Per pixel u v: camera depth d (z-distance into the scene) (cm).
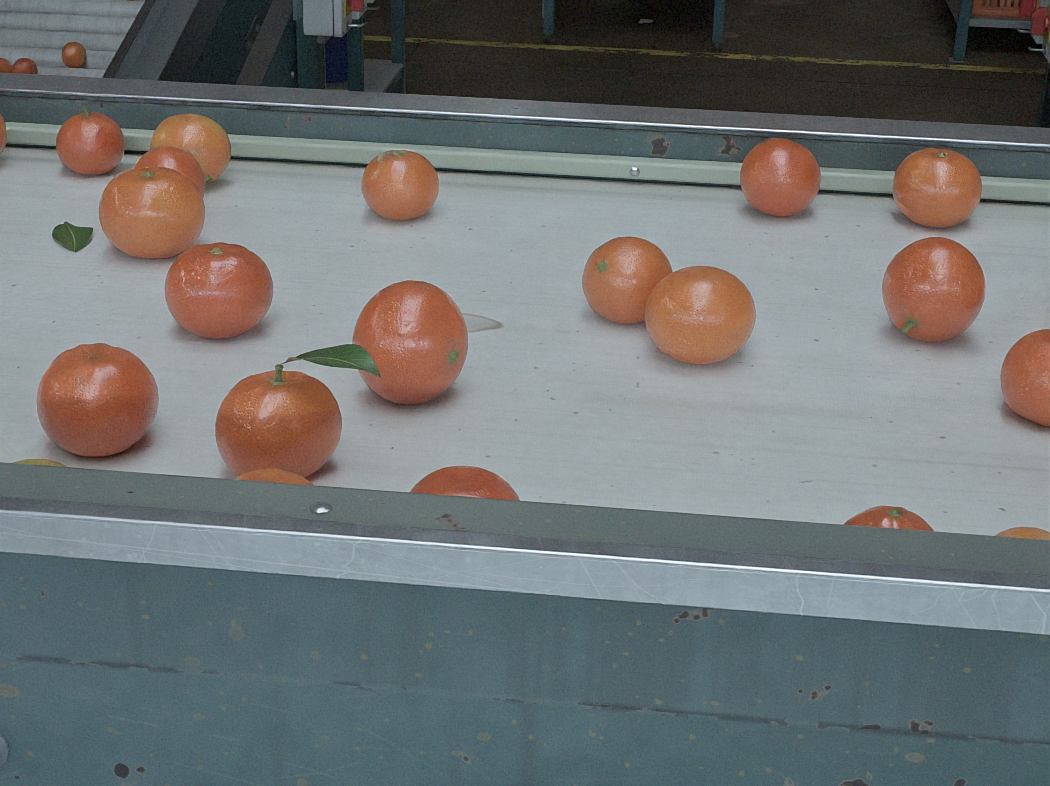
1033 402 90.6
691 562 62.8
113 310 103.7
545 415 92.1
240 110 130.3
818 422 92.1
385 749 72.5
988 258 115.3
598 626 68.9
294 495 67.2
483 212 121.3
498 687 70.6
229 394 83.0
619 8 746.7
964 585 61.9
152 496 66.9
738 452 88.7
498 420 91.4
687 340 95.9
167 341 99.8
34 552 65.7
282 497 67.0
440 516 66.0
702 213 122.2
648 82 637.4
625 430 90.7
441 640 70.0
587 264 102.9
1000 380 97.5
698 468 87.0
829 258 114.6
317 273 110.0
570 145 128.6
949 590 62.0
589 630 69.0
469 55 667.3
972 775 69.8
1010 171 125.8
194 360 97.5
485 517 66.0
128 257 111.8
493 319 103.8
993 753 69.3
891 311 101.0
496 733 71.6
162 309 104.1
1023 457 88.9
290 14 387.9
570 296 107.5
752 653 68.6
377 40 685.2
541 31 705.4
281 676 71.6
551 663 69.9
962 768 69.8
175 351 98.5
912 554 64.2
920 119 601.2
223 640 71.2
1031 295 109.4
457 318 91.1
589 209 122.4
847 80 646.5
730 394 95.0
